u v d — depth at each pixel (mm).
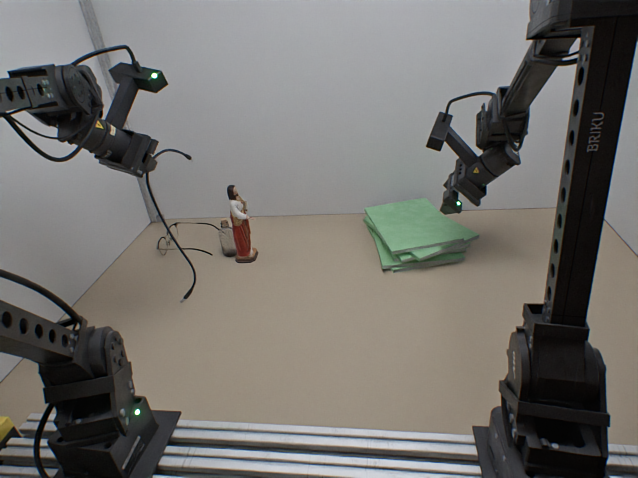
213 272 1089
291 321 901
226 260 1131
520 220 1153
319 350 823
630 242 999
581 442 483
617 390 687
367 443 618
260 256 1131
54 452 597
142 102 1200
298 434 646
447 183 1006
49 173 968
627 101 1002
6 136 863
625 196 1016
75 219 1044
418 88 1086
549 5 384
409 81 1080
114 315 980
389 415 688
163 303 1000
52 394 565
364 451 616
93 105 718
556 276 449
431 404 697
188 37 1099
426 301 912
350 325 873
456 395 707
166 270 1119
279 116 1167
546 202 1187
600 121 390
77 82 650
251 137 1207
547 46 524
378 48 1053
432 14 1003
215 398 751
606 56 371
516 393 499
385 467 587
